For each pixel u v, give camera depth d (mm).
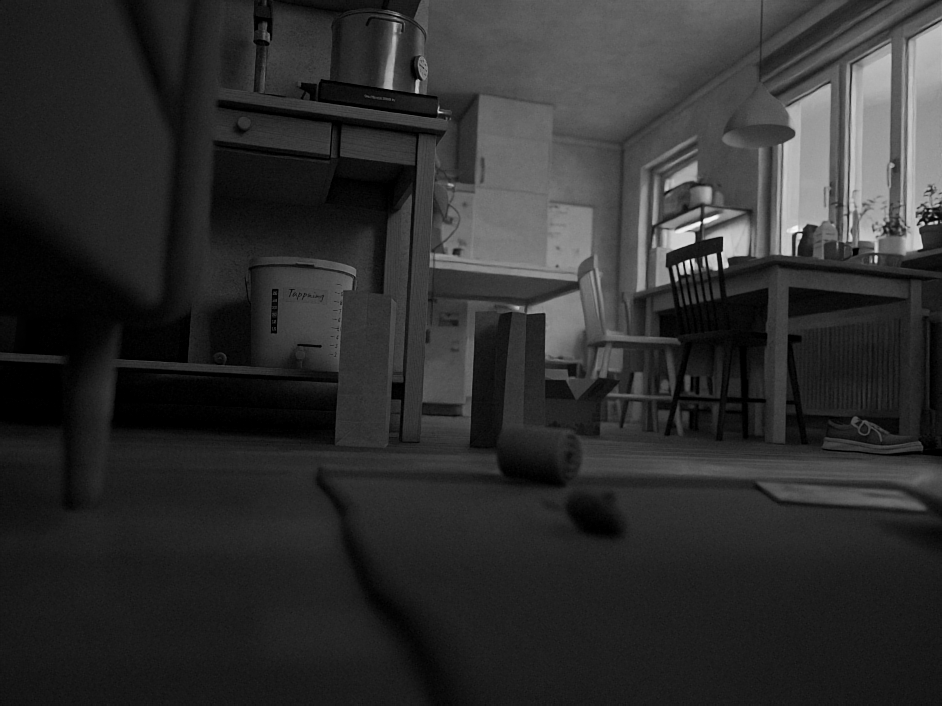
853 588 435
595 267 3594
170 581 393
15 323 1748
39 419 2079
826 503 835
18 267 358
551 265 6625
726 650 305
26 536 489
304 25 2369
